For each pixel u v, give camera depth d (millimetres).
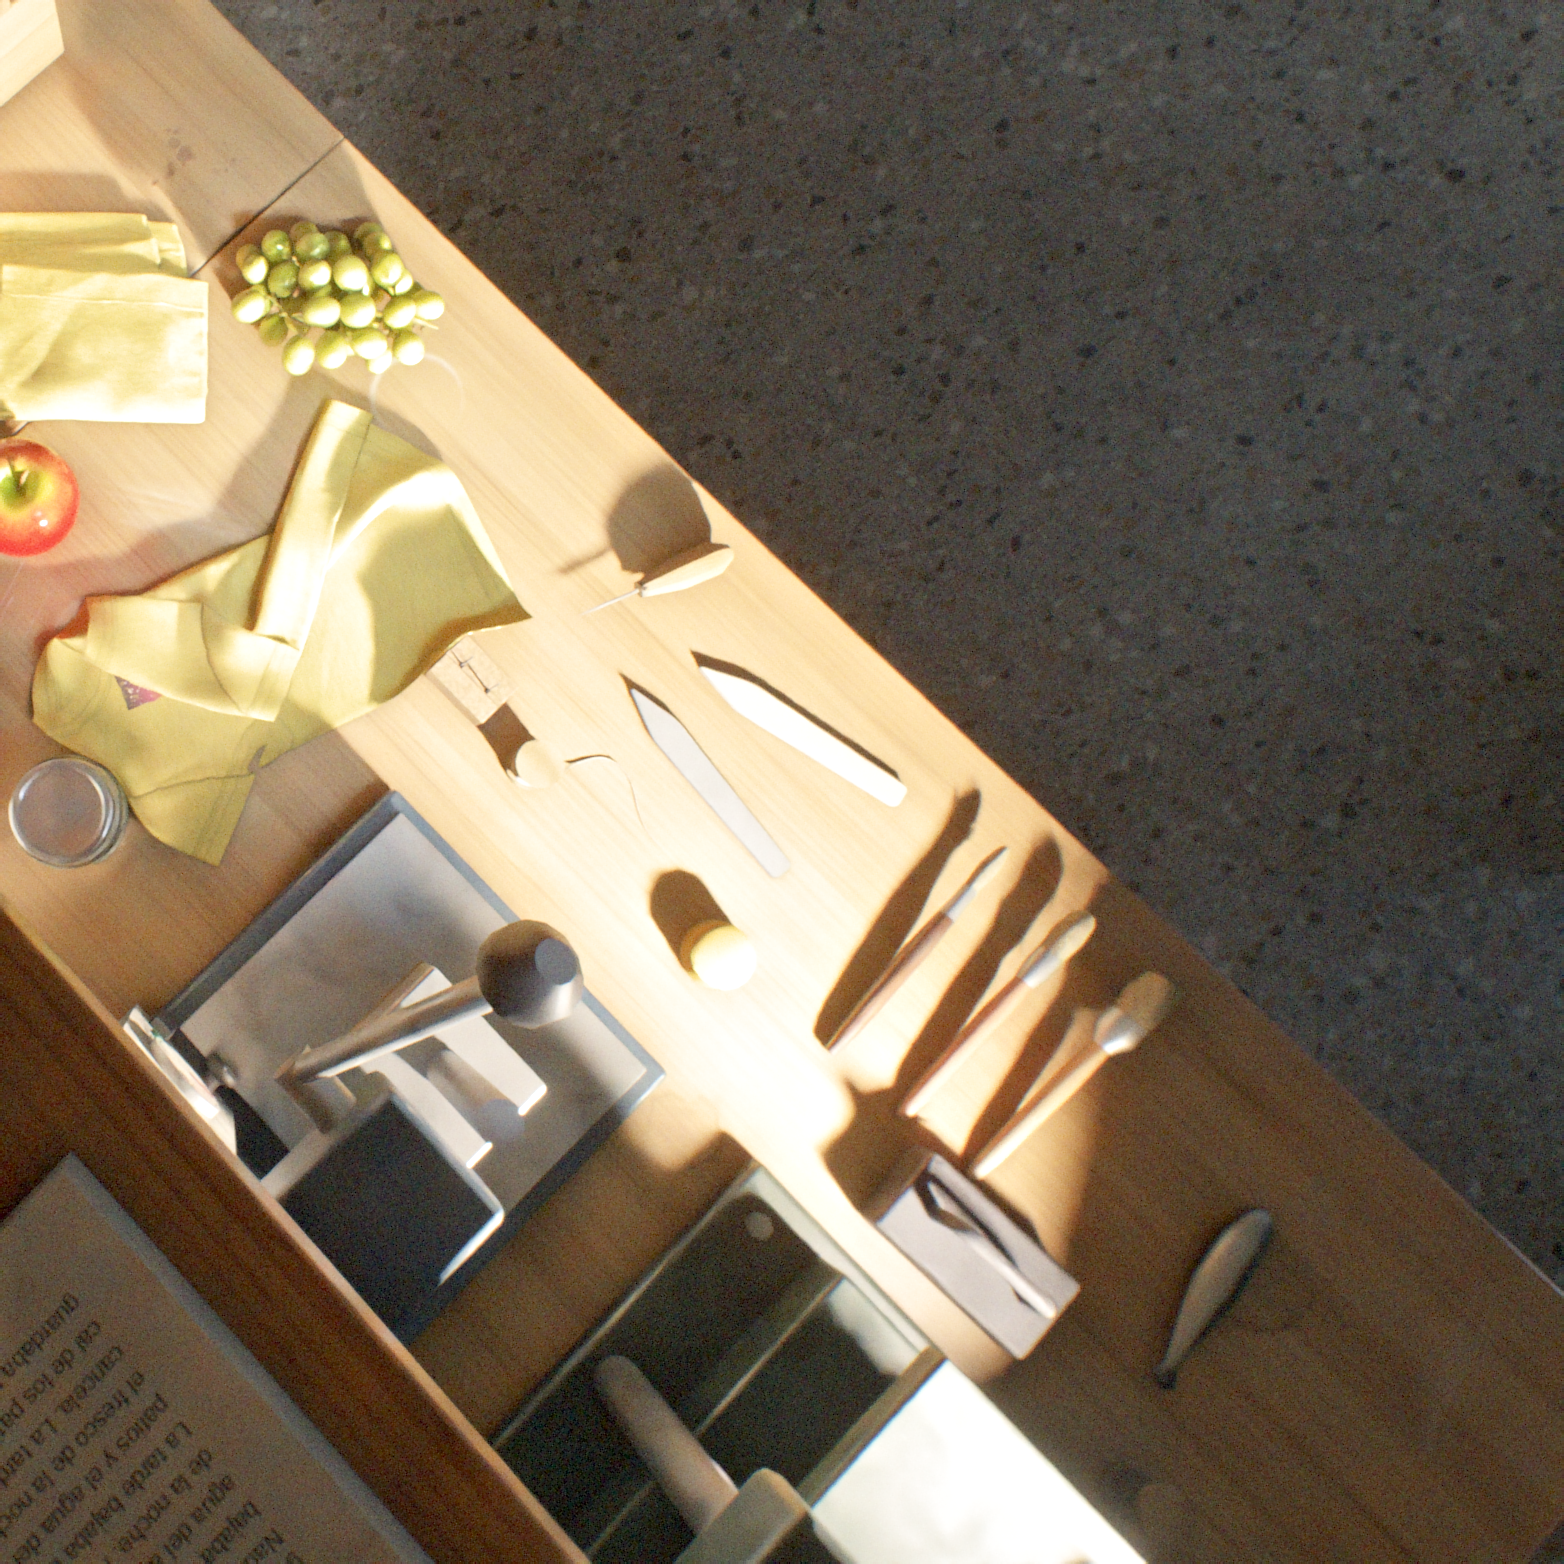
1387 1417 858
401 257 973
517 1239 871
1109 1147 881
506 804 913
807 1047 890
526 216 1914
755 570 938
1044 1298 808
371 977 861
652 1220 873
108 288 951
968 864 908
